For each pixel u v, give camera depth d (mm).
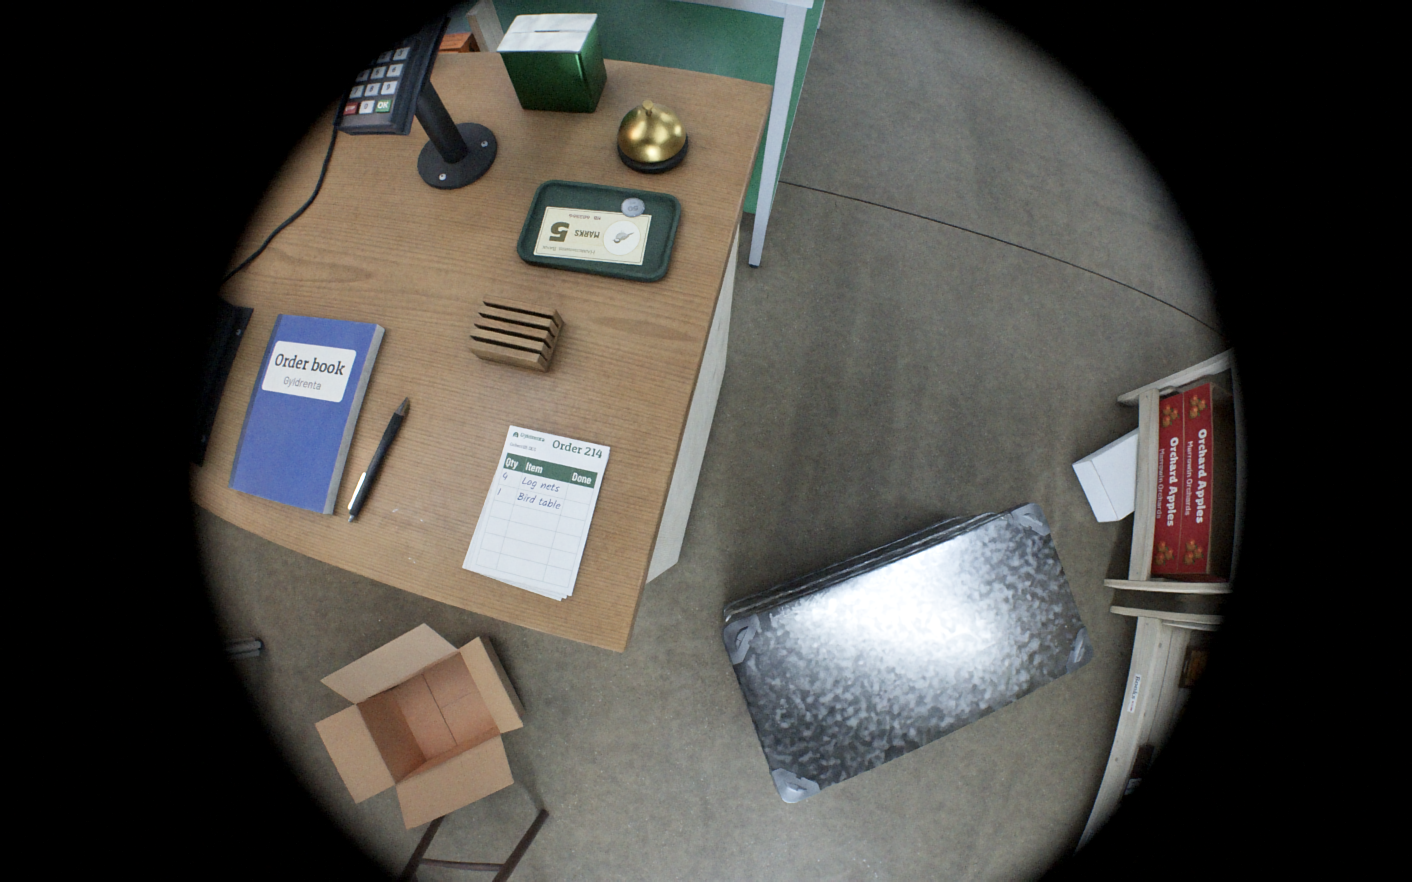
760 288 1495
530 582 432
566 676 1279
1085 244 1567
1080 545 1372
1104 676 1301
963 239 1549
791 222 1541
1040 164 1627
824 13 1744
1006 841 1210
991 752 1260
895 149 1610
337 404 447
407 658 1079
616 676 1282
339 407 447
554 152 520
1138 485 1298
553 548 439
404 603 1300
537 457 453
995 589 1003
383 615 1292
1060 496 1398
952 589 1002
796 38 743
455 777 1048
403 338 475
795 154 1592
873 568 1017
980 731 1271
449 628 1292
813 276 1506
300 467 435
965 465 1408
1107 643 1320
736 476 1387
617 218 500
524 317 450
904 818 1225
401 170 514
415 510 444
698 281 493
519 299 485
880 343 1471
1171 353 1502
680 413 467
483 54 551
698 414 857
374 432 457
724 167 519
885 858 1203
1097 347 1493
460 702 1253
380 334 471
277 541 435
